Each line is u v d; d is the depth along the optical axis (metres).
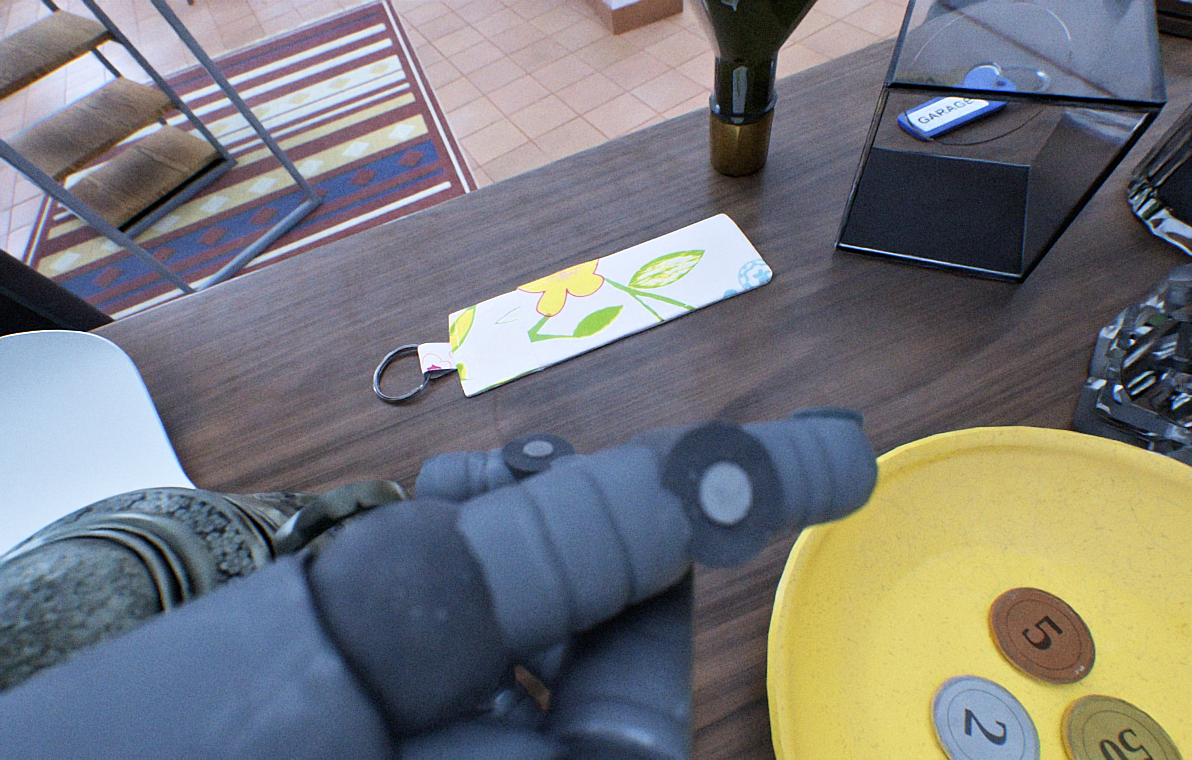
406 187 1.699
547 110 1.819
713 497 0.057
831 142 0.274
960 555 0.157
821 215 0.247
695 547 0.056
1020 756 0.129
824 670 0.137
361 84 2.126
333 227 1.645
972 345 0.200
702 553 0.056
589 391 0.215
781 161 0.272
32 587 0.088
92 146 1.638
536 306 0.240
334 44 2.372
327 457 0.217
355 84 2.134
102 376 0.225
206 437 0.233
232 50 2.522
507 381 0.223
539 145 1.716
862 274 0.225
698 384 0.209
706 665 0.157
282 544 0.100
